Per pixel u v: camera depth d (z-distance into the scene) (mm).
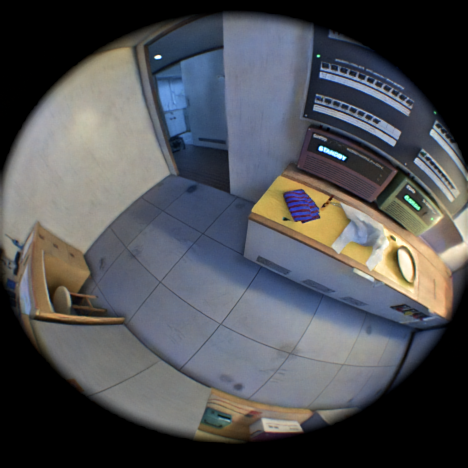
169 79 1755
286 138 710
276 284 951
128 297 849
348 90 195
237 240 1177
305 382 412
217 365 579
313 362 529
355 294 572
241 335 732
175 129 2837
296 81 352
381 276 359
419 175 217
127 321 719
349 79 148
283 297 889
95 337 310
